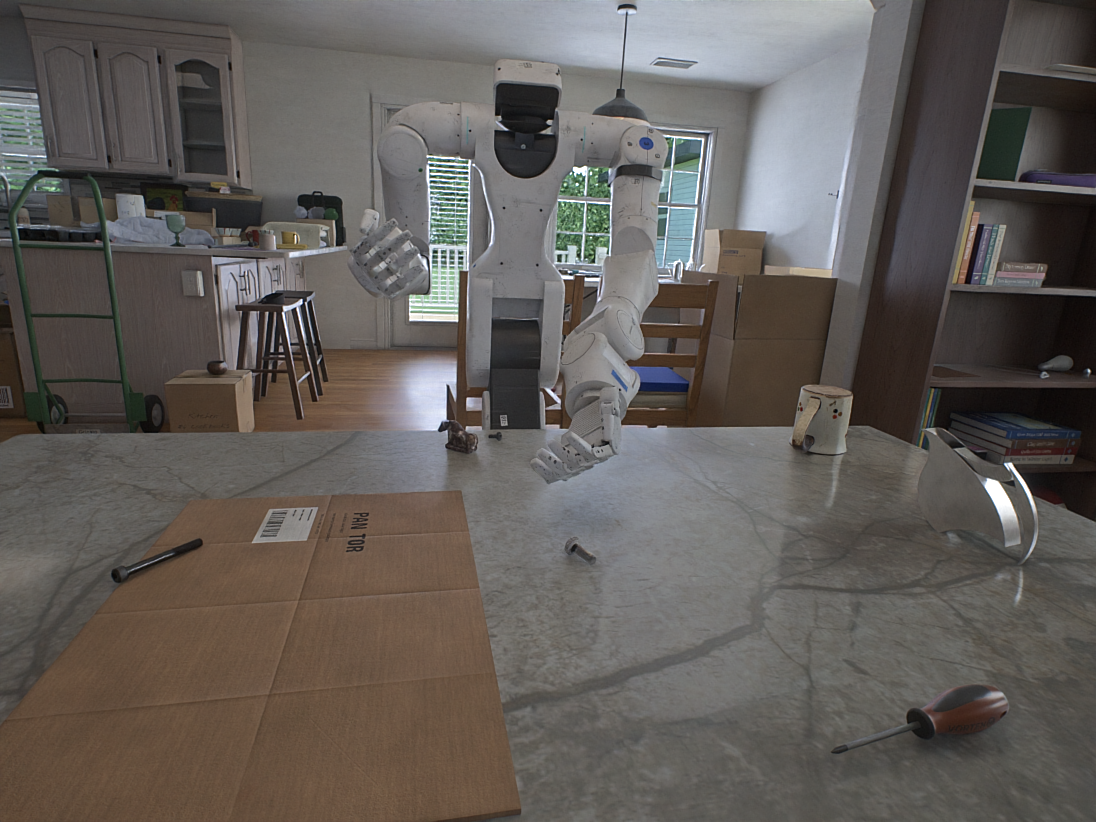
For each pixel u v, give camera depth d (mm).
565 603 507
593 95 5208
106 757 335
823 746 372
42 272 2868
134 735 350
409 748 351
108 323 2975
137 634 436
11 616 456
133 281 2945
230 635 440
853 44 4086
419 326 5583
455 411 2121
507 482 755
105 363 3020
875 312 1995
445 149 1132
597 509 690
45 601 475
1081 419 2087
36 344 2661
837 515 706
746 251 5097
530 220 1188
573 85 5159
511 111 1134
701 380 2206
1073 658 468
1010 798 342
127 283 2943
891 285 1926
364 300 5326
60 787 316
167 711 369
